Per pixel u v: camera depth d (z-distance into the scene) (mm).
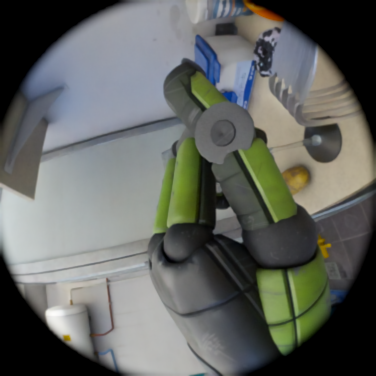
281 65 121
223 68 304
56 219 460
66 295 1428
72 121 495
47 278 392
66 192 493
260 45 242
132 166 513
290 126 281
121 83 435
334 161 209
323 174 234
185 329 51
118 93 458
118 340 1264
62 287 1458
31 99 384
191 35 365
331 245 1177
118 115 525
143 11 296
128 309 1367
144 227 435
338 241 1100
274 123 324
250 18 280
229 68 307
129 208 459
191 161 61
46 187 506
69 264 404
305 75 101
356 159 173
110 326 1313
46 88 380
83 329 1111
